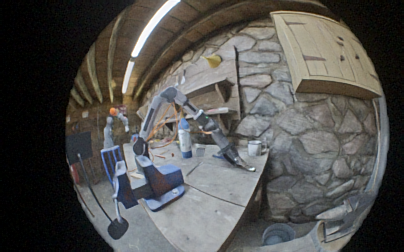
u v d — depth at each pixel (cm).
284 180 65.4
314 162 52.3
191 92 78.9
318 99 46.0
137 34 35.2
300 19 16.6
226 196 25.2
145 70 118.7
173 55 108.7
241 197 24.3
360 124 24.1
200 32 75.8
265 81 62.7
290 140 61.3
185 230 12.8
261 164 44.5
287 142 62.4
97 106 91.3
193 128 107.8
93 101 72.8
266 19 44.2
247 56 65.3
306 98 50.4
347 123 33.4
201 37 84.1
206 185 31.2
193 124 108.6
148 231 47.1
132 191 14.6
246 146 78.0
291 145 62.2
